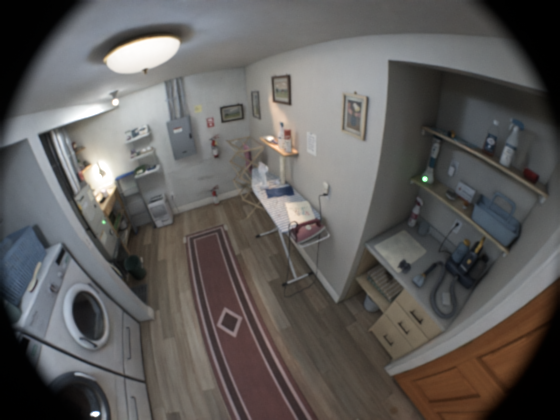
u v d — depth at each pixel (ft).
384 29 1.662
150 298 6.240
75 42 0.671
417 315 3.140
